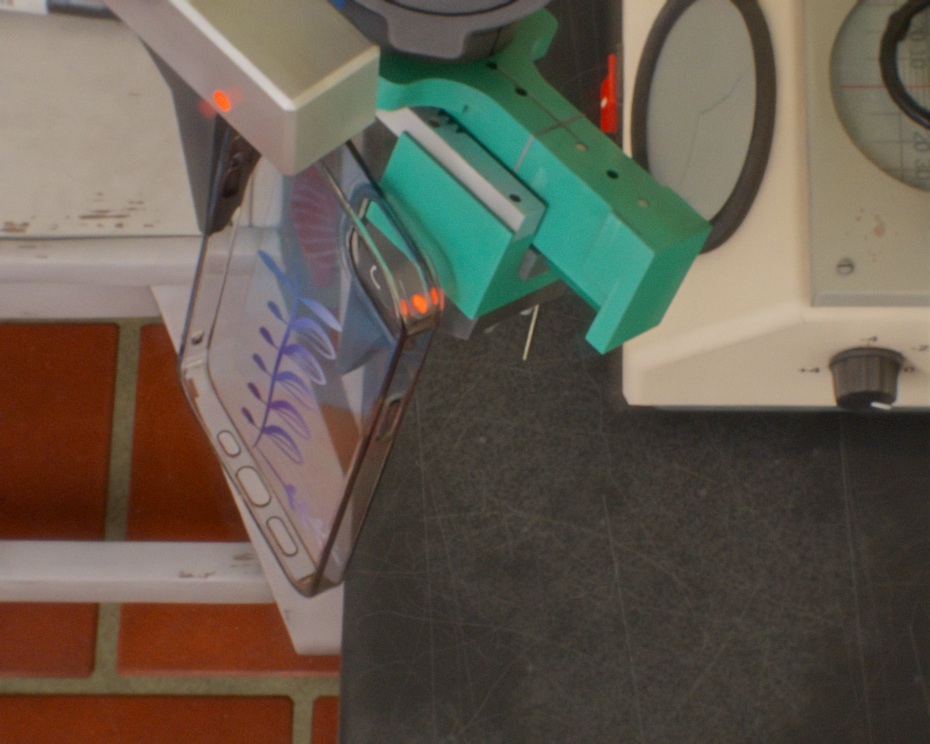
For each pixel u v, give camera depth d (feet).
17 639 5.709
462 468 3.019
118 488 5.838
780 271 2.726
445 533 2.991
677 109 2.891
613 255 1.905
